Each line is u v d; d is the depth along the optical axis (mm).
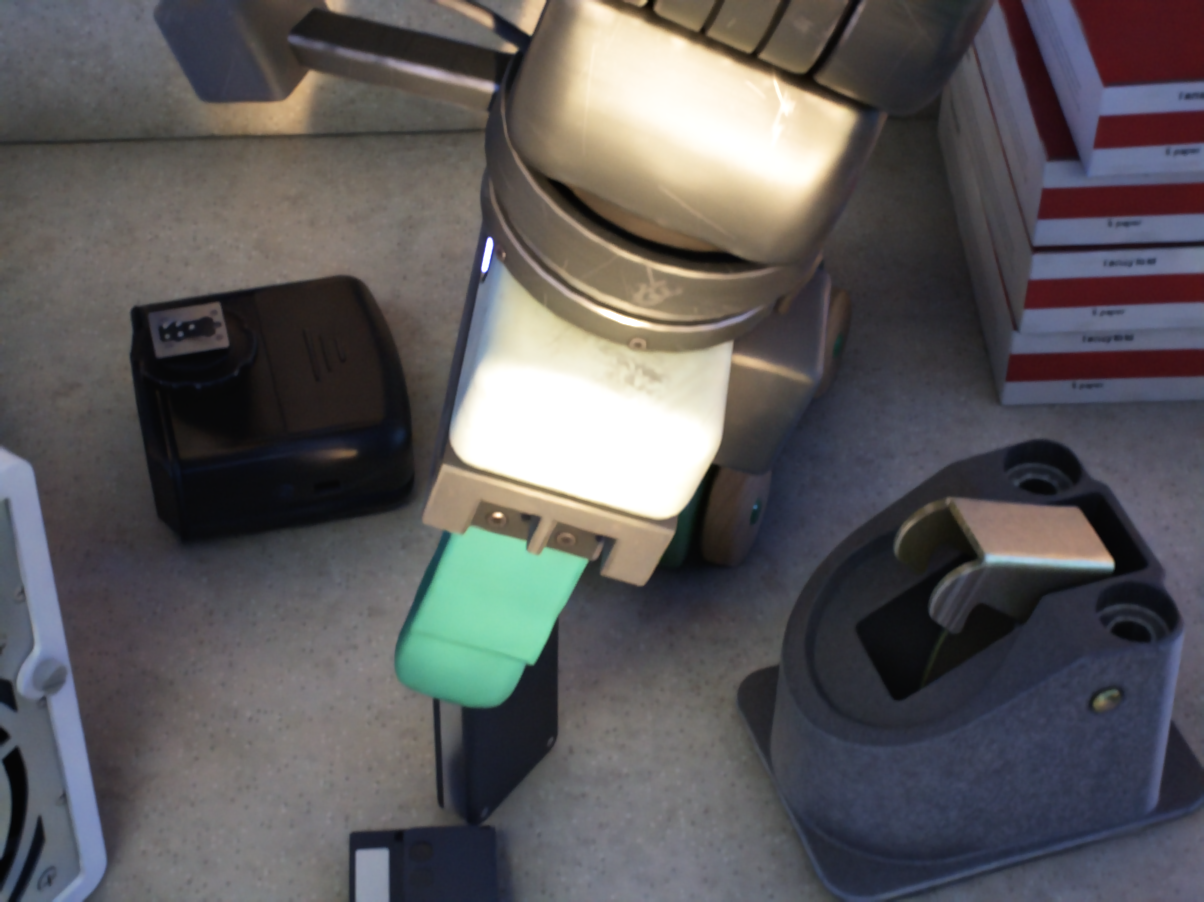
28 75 829
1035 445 654
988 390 773
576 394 495
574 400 495
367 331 736
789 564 722
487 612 570
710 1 434
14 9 812
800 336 532
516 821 657
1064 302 736
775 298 500
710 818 659
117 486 739
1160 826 659
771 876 646
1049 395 766
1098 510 644
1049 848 645
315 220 824
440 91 504
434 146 852
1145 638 622
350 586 713
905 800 624
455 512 523
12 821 609
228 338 715
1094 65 684
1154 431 762
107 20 817
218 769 667
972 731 608
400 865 632
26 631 572
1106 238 723
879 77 437
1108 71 681
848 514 736
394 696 686
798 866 649
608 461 504
